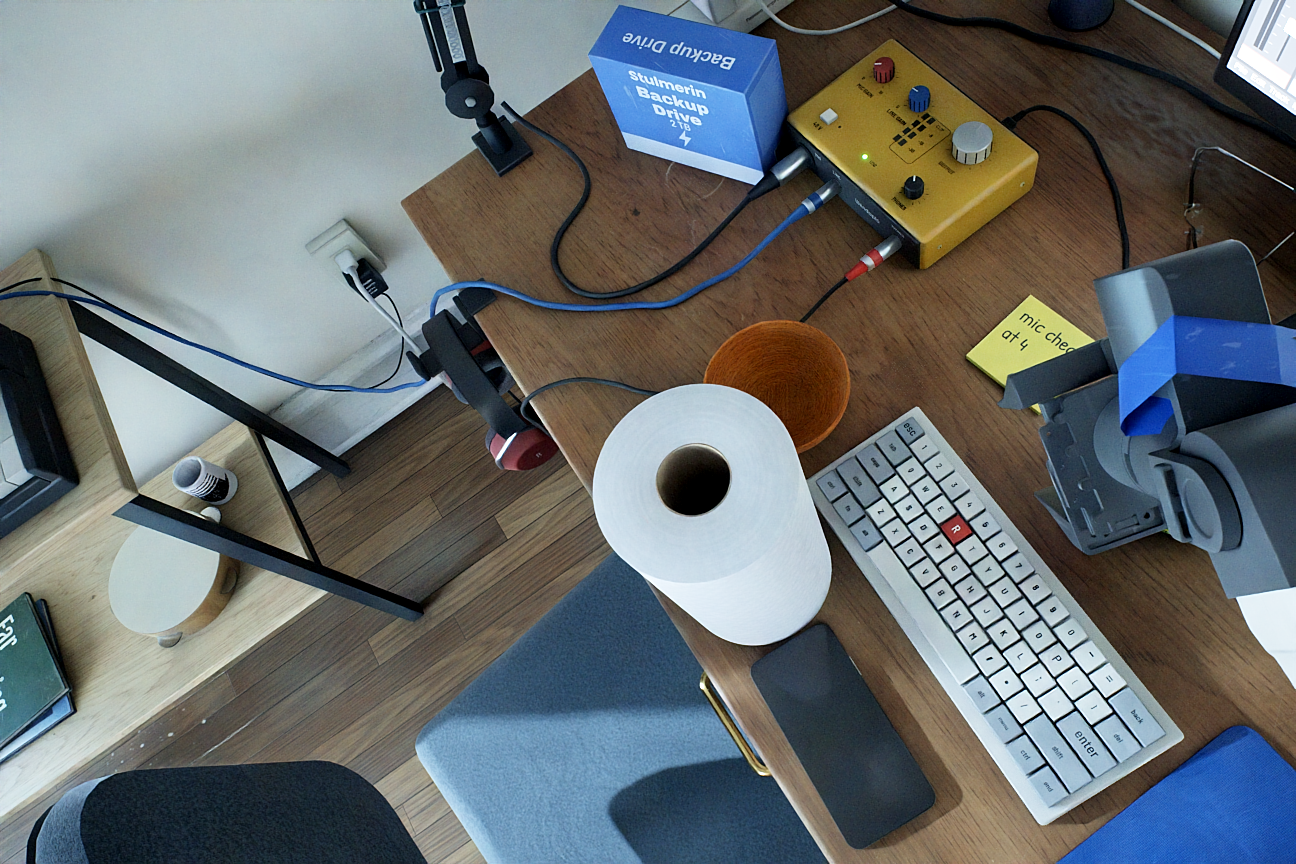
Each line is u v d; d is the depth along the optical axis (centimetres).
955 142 76.3
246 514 145.1
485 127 92.2
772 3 93.0
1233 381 37.0
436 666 158.1
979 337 76.9
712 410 54.9
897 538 70.0
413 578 165.2
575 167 94.0
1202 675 64.1
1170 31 83.1
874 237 82.7
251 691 164.9
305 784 82.6
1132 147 79.8
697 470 58.4
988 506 69.6
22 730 139.0
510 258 91.8
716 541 51.9
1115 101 81.8
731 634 68.0
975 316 77.7
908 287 80.1
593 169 93.3
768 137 83.0
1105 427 48.1
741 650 72.3
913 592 68.4
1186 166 78.0
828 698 68.6
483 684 105.6
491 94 88.3
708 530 52.3
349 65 120.5
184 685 136.7
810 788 67.5
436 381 178.0
